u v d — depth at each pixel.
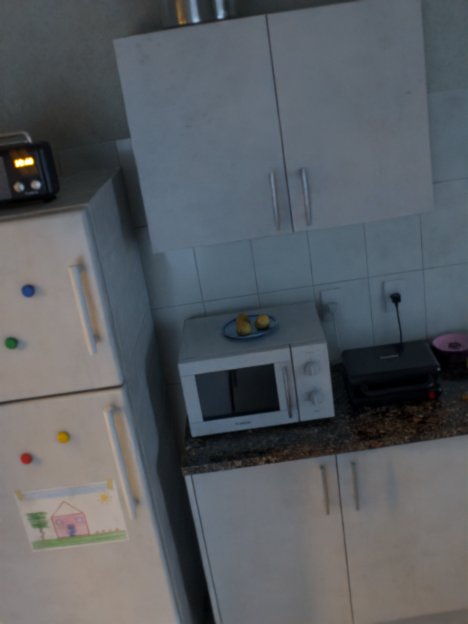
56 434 1.886
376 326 2.539
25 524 1.986
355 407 2.242
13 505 1.963
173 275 2.455
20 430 1.879
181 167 2.025
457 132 2.304
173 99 1.959
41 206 1.793
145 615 2.114
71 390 1.842
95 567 2.045
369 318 2.528
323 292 2.480
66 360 1.810
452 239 2.432
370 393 2.126
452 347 2.436
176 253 2.427
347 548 2.232
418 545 2.236
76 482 1.940
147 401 2.147
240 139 2.002
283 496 2.156
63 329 1.780
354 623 2.345
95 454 1.910
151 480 2.028
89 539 2.008
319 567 2.256
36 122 2.262
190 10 1.911
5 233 1.690
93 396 1.849
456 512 2.194
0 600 2.084
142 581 2.067
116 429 1.884
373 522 2.199
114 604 2.096
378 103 1.975
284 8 2.160
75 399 1.851
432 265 2.464
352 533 2.212
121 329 1.916
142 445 1.979
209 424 2.179
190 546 2.578
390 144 2.016
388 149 2.021
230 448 2.126
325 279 2.473
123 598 2.088
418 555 2.250
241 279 2.466
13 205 1.876
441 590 2.305
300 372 2.124
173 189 2.047
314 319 2.267
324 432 2.131
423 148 2.022
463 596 2.318
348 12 1.888
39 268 1.723
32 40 2.174
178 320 2.514
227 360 2.105
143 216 2.379
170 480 2.355
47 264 1.720
